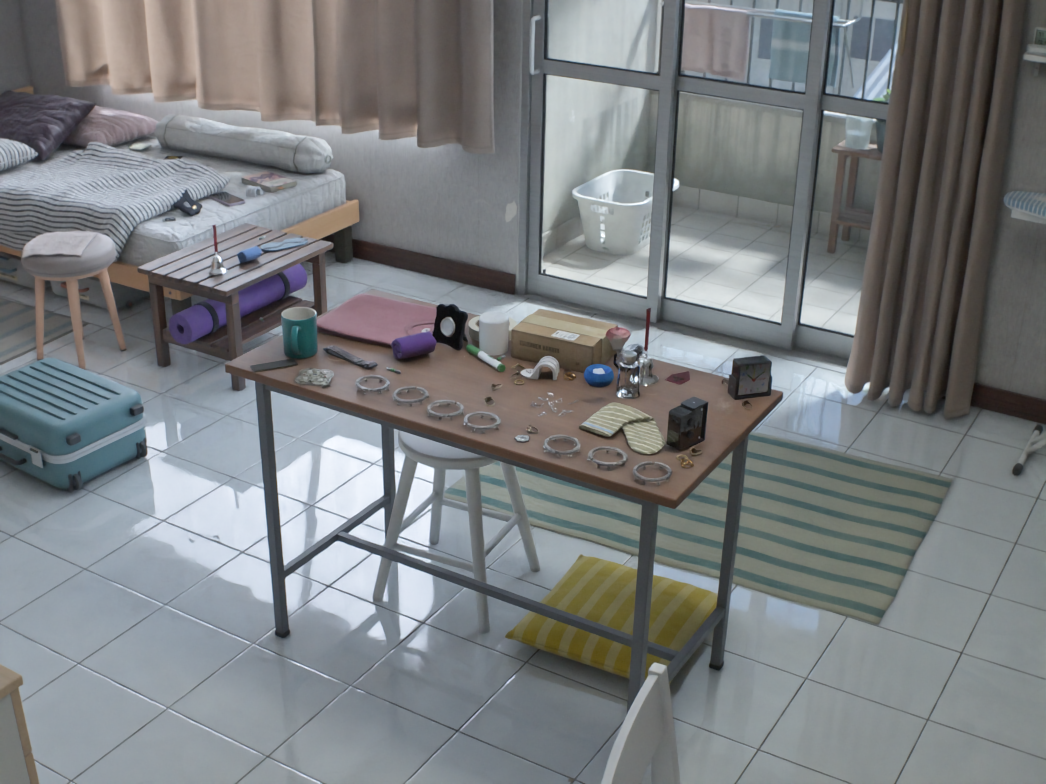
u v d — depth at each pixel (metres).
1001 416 4.401
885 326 4.325
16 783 1.946
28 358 4.734
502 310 5.176
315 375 2.871
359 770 2.837
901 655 3.216
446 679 3.125
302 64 5.333
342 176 5.462
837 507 3.847
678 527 3.741
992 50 3.846
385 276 5.495
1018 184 4.111
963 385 4.293
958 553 3.634
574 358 2.911
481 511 3.228
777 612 3.380
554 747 2.912
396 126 5.137
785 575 3.522
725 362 4.763
